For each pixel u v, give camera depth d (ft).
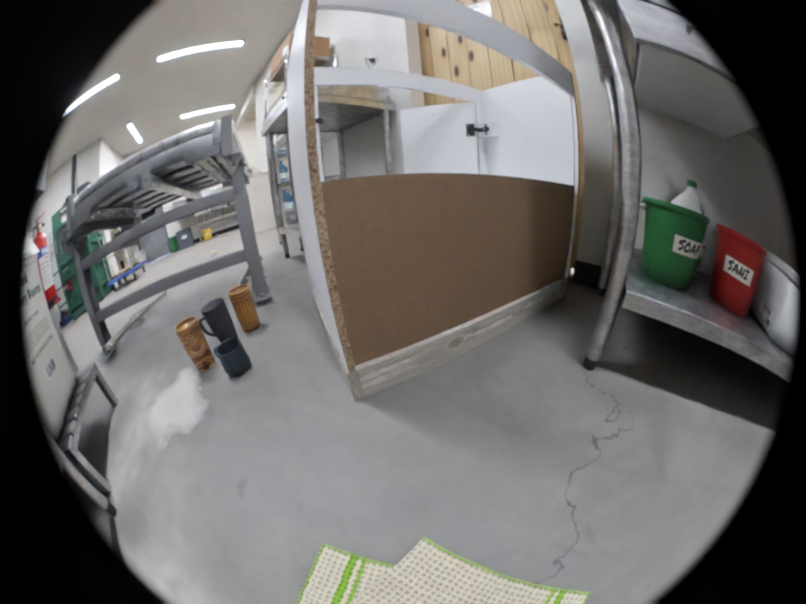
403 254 1.348
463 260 1.588
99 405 0.802
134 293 1.813
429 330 1.665
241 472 0.932
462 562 0.571
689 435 0.641
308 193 1.047
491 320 1.926
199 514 0.577
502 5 1.771
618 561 0.281
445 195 1.337
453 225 1.444
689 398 0.881
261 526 0.667
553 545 0.542
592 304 2.379
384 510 0.852
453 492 0.922
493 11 1.954
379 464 1.093
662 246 1.092
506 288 1.947
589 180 2.299
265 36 4.508
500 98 2.342
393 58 3.277
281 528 0.690
